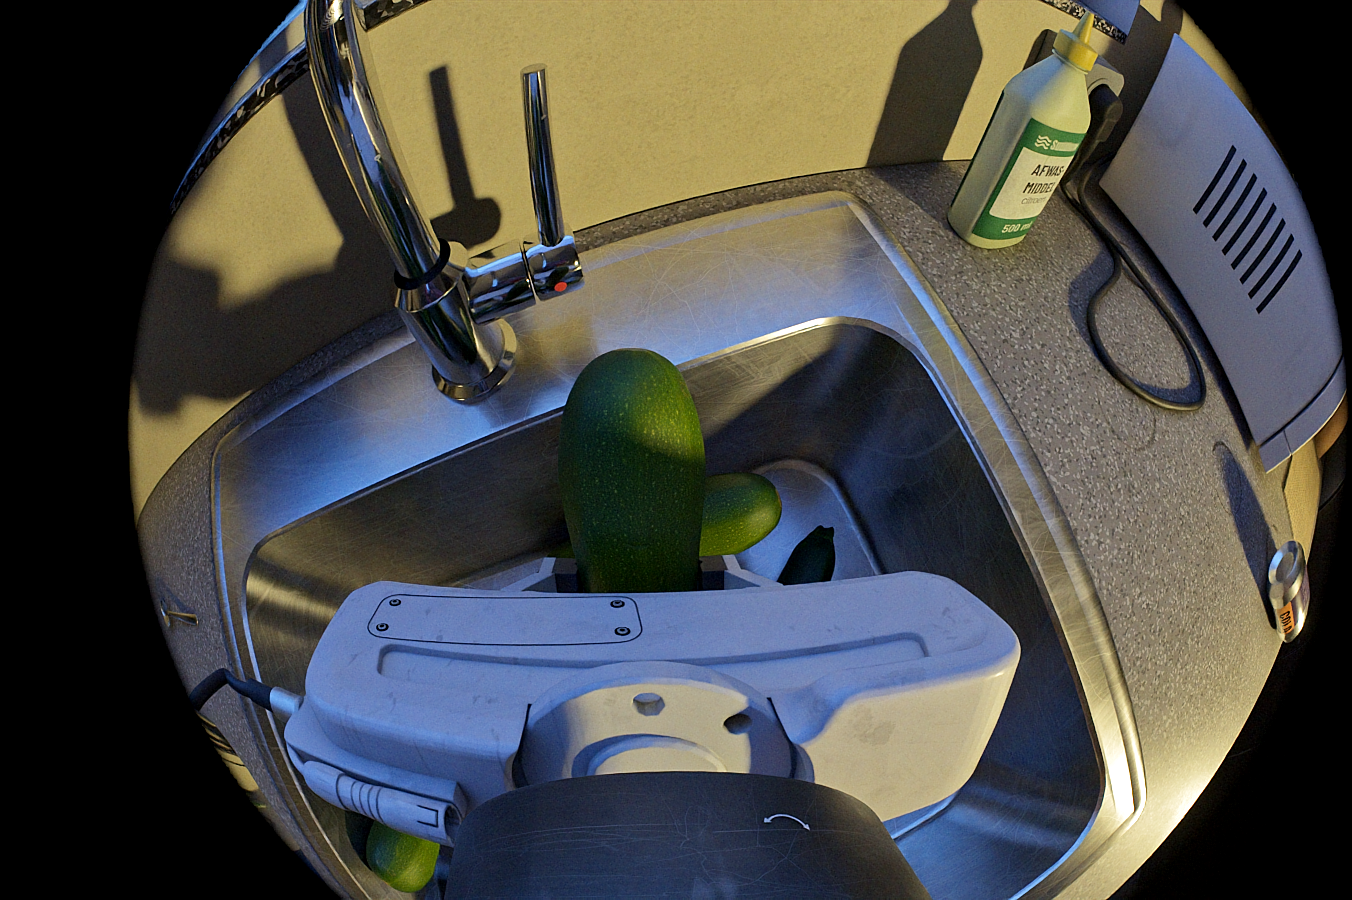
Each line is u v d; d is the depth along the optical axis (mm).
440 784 75
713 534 302
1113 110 252
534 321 273
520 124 217
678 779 55
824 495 428
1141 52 256
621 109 238
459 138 204
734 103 264
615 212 308
